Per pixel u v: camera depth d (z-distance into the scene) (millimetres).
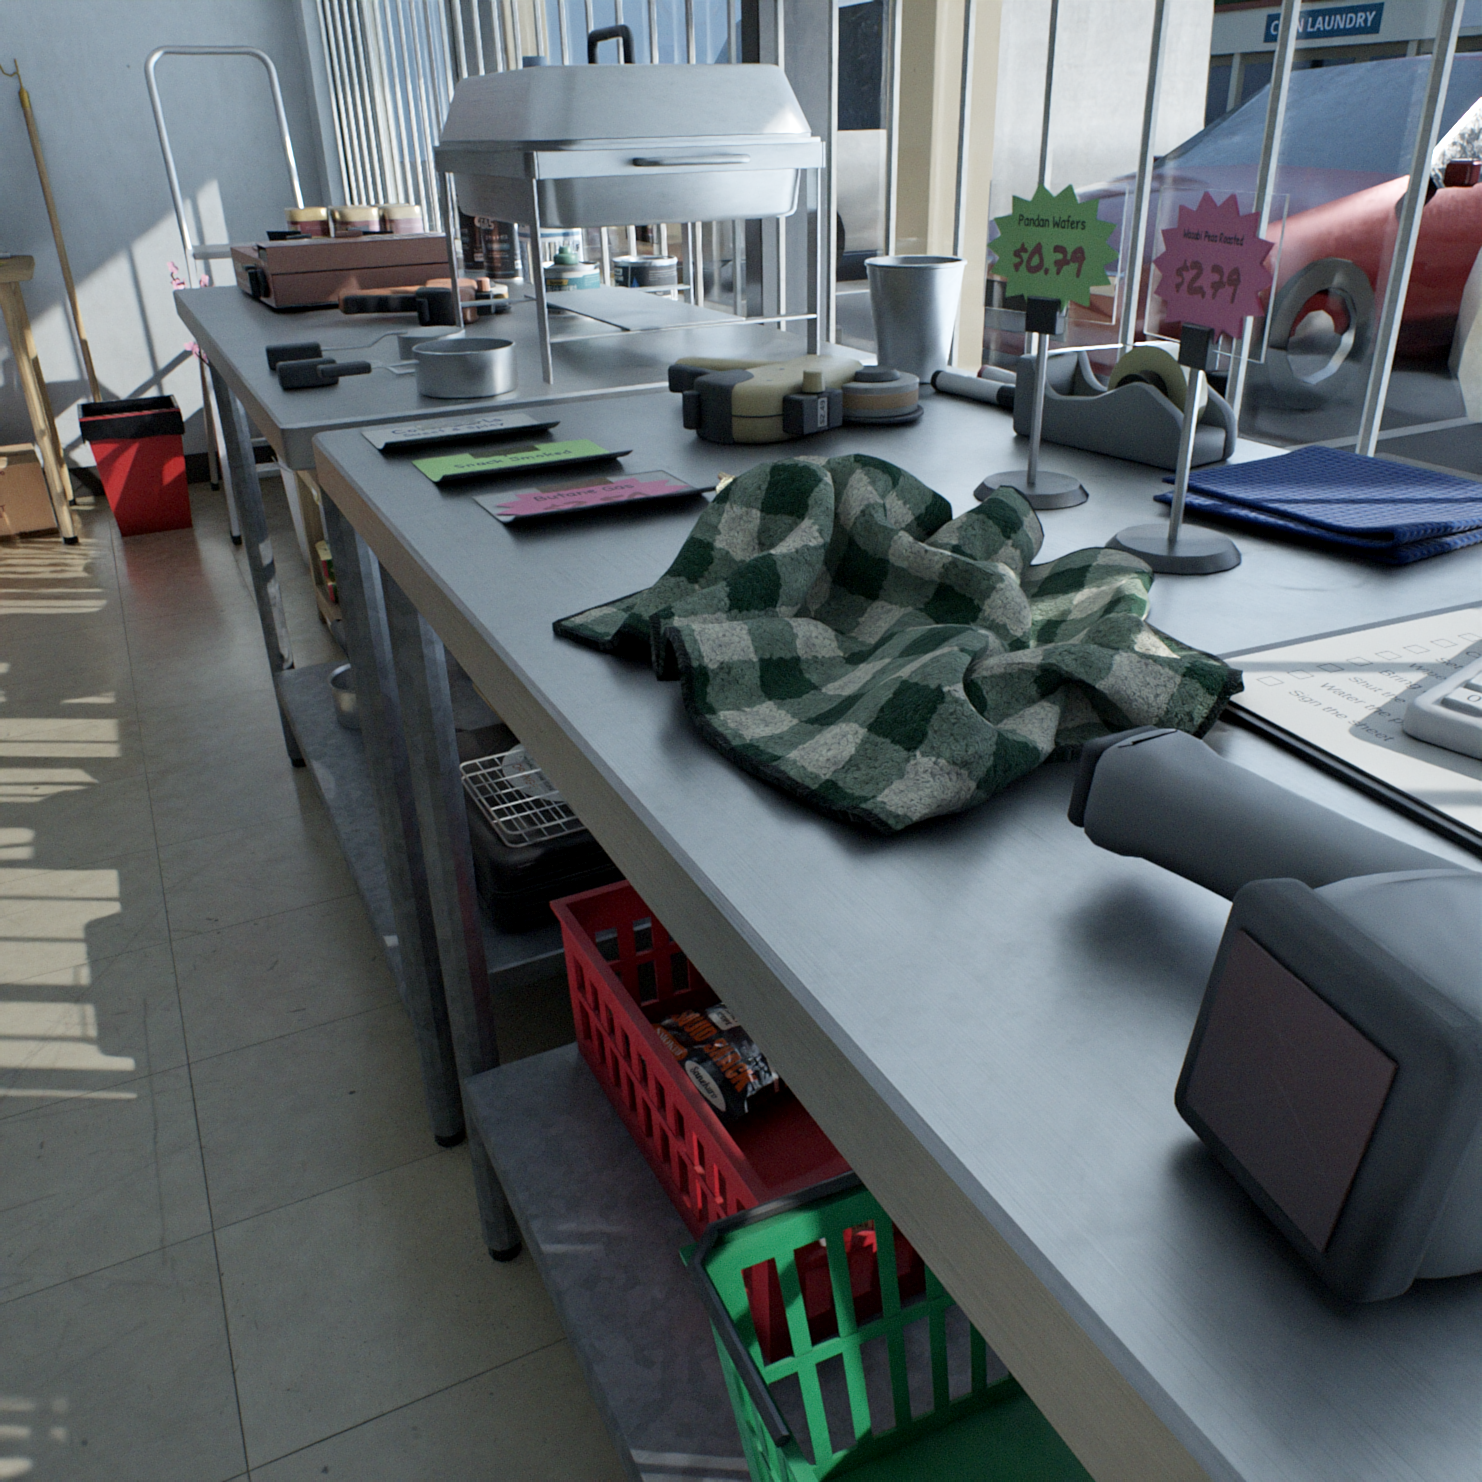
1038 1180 272
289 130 4041
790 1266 759
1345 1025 229
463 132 1276
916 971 340
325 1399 1178
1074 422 862
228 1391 1188
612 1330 937
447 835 1086
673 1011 1254
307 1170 1440
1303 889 256
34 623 3098
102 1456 1133
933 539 581
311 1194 1407
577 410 1027
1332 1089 232
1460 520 647
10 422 4011
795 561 520
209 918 1909
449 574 654
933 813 404
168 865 2051
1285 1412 222
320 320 1638
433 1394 1180
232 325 1615
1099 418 843
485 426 974
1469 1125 218
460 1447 1132
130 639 2984
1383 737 450
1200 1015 270
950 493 773
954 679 416
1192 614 577
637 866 439
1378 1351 233
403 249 1744
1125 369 839
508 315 1639
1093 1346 240
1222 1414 222
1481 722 432
